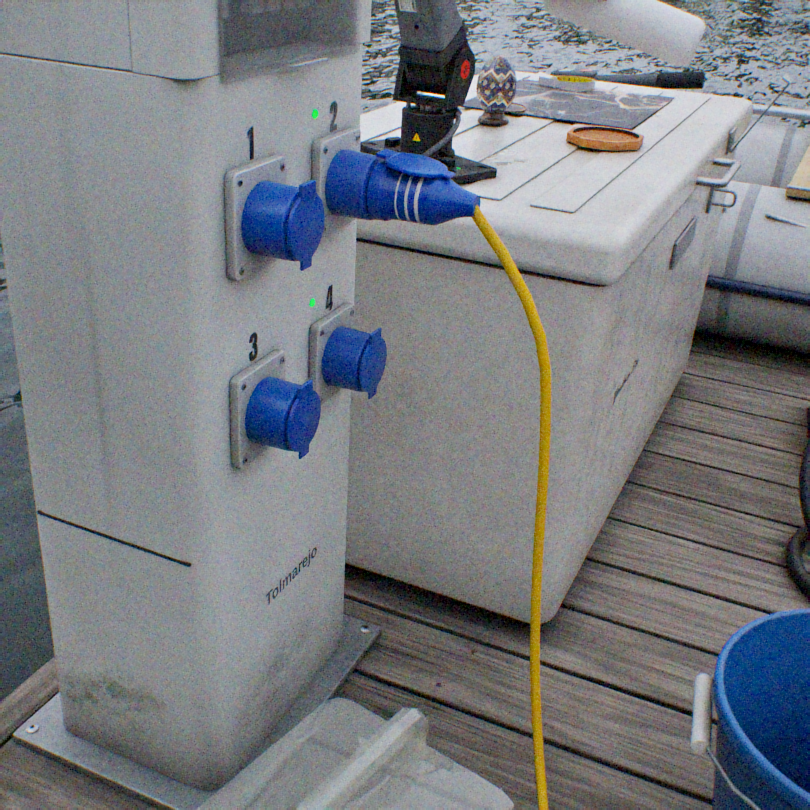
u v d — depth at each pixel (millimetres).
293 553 1076
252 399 891
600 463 1326
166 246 793
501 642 1308
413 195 902
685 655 1303
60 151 802
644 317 1349
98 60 752
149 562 948
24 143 815
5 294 3504
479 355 1161
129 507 930
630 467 1628
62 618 1040
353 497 1333
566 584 1326
